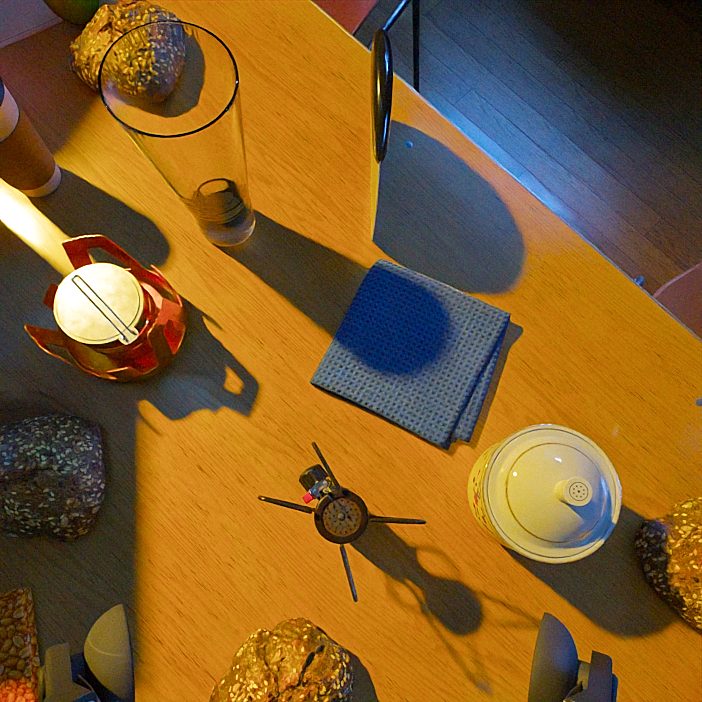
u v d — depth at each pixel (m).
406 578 0.387
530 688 0.146
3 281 0.415
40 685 0.140
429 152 0.454
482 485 0.325
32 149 0.382
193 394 0.405
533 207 0.449
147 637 0.371
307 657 0.345
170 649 0.371
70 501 0.358
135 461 0.394
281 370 0.412
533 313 0.431
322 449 0.402
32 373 0.402
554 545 0.317
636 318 0.435
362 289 0.419
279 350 0.415
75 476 0.359
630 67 1.346
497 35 1.344
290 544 0.388
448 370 0.409
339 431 0.405
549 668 0.147
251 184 0.440
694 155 1.306
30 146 0.379
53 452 0.355
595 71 1.338
